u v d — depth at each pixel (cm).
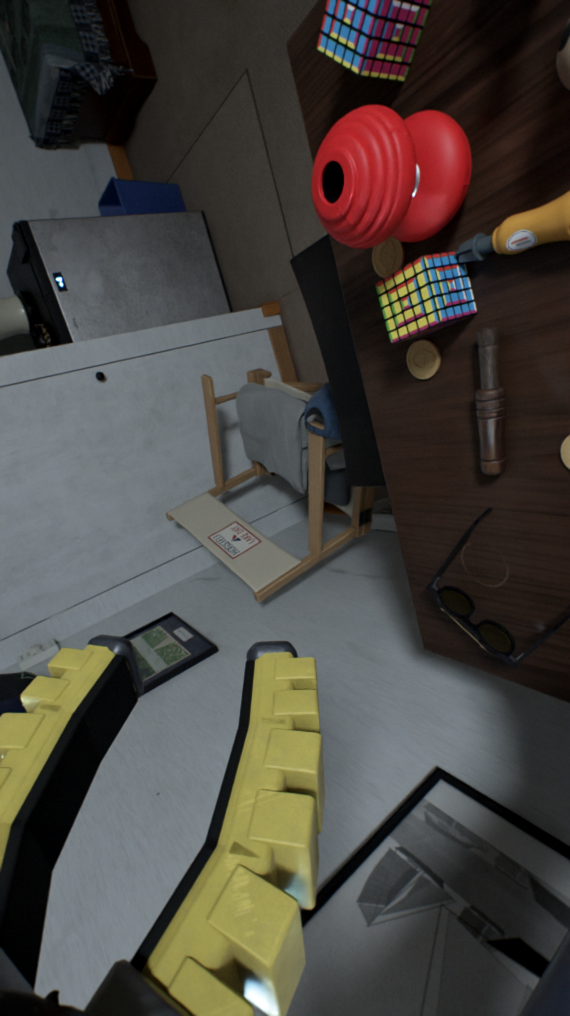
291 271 187.4
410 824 64.1
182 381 180.9
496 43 38.4
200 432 186.3
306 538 191.0
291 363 206.9
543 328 43.5
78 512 162.7
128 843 75.4
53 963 61.0
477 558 59.3
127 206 210.3
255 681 12.0
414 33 41.9
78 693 12.1
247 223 197.2
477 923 51.4
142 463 174.1
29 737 10.9
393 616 117.1
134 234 196.5
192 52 186.4
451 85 42.0
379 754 78.1
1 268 225.9
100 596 168.5
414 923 53.0
